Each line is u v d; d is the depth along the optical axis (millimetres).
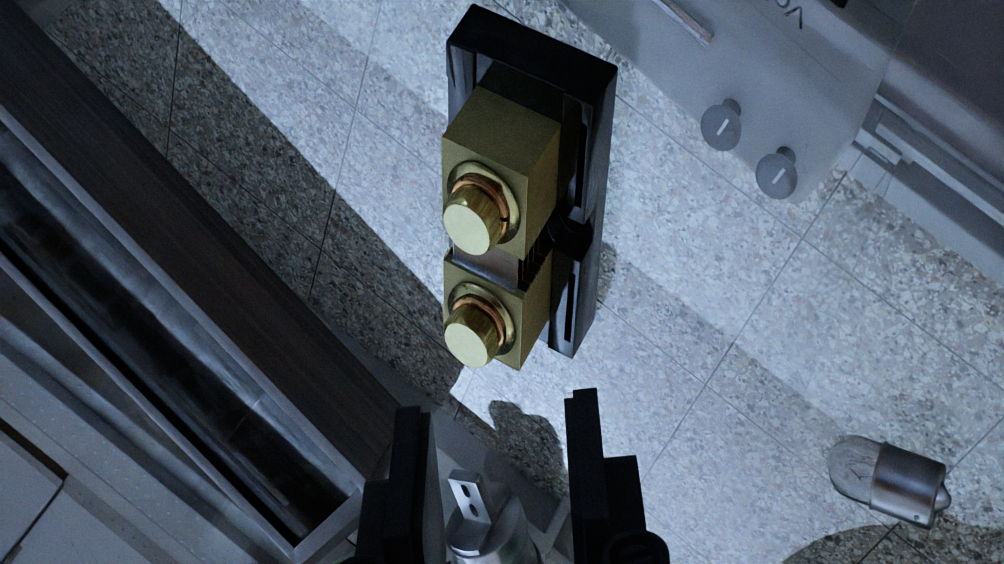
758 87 532
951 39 871
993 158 904
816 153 536
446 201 348
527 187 341
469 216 343
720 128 533
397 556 247
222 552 658
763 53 524
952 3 857
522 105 354
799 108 528
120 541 1955
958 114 899
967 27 861
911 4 568
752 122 543
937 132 914
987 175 914
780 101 530
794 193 552
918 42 884
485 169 344
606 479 266
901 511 364
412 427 272
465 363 379
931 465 363
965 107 893
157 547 1966
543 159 346
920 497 360
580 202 364
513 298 369
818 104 524
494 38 354
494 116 352
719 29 526
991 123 890
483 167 344
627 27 548
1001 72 867
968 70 877
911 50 889
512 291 369
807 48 531
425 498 258
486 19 358
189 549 676
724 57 532
